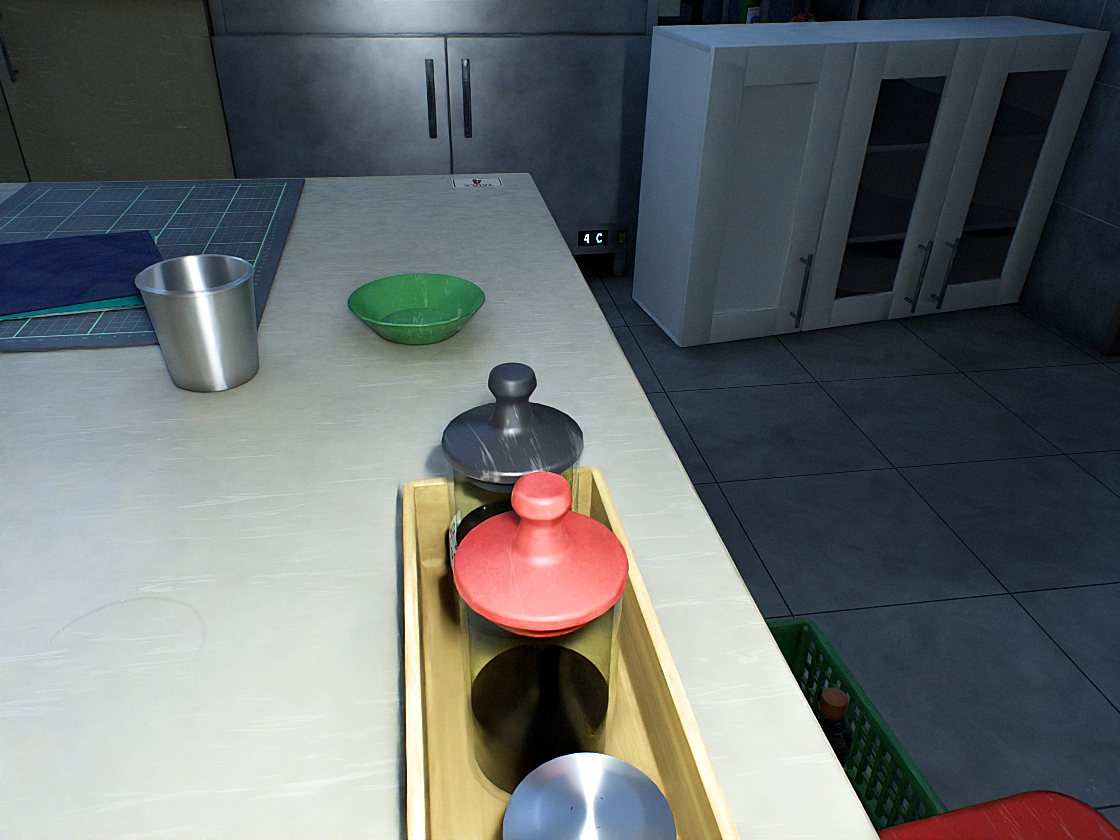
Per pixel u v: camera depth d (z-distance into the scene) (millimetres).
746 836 305
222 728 341
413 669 300
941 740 1248
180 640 381
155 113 2324
